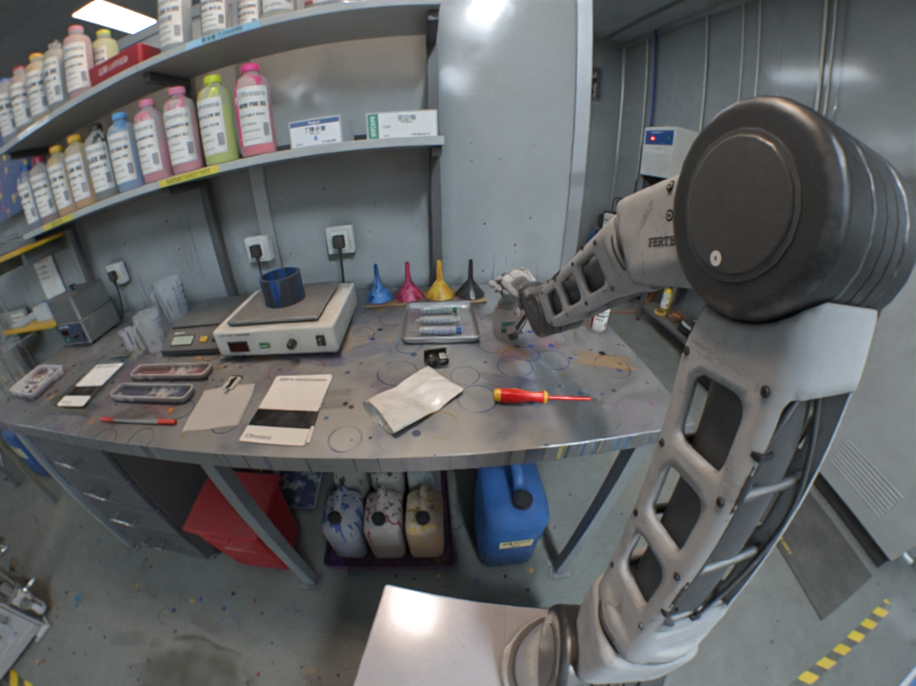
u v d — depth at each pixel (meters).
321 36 0.580
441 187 0.920
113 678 0.485
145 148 0.561
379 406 0.534
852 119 0.748
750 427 0.111
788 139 0.073
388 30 0.597
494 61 0.724
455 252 1.034
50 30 0.787
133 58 0.435
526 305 0.545
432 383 0.614
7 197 0.627
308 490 1.340
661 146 2.121
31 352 1.109
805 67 0.893
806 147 0.066
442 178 0.906
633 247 0.224
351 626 0.855
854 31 0.523
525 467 1.019
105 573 0.809
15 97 0.365
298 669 0.705
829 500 0.919
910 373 0.568
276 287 0.701
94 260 0.913
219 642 0.727
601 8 1.871
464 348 0.741
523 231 1.003
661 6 1.567
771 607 0.664
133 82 0.494
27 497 0.965
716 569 0.138
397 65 0.722
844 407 0.100
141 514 0.766
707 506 0.132
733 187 0.106
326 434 0.520
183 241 0.934
